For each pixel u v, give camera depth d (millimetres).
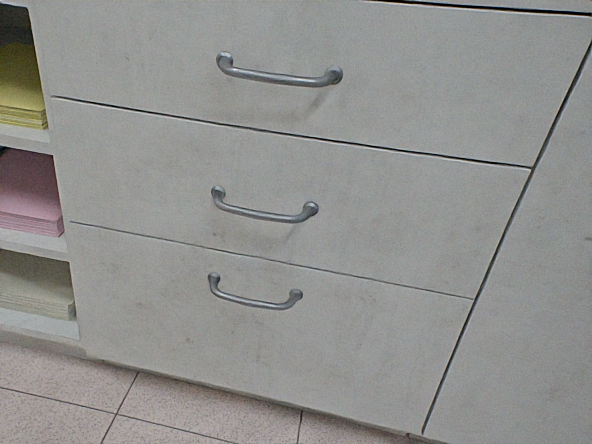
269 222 723
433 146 615
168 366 935
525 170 607
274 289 784
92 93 681
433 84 580
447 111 591
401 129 613
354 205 679
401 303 744
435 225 668
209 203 729
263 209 714
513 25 536
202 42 613
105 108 688
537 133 584
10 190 961
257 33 593
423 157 625
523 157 600
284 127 644
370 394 854
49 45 660
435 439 873
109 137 710
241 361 885
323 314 788
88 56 655
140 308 873
